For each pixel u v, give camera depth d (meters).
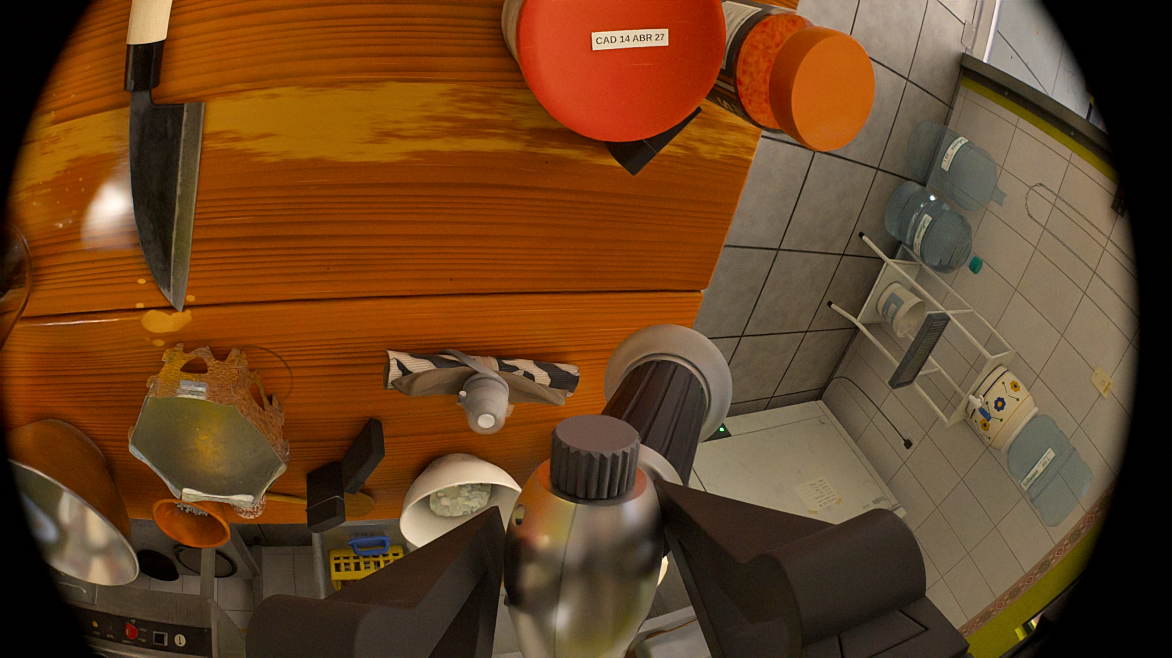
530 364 0.403
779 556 0.056
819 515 1.887
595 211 0.355
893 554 0.051
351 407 0.391
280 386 0.356
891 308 1.851
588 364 0.444
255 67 0.222
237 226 0.274
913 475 1.983
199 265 0.277
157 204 0.236
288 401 0.367
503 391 0.368
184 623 1.000
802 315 2.092
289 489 0.426
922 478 1.928
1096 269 1.067
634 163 0.296
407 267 0.335
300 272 0.309
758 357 2.162
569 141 0.317
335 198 0.289
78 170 0.199
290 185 0.273
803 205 1.709
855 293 2.140
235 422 0.288
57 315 0.244
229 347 0.320
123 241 0.242
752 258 1.786
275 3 0.204
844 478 2.080
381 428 0.401
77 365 0.270
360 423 0.404
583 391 0.463
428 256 0.335
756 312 1.974
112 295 0.257
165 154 0.221
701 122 0.335
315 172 0.274
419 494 0.401
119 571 0.311
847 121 0.222
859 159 1.657
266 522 0.446
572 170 0.330
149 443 0.271
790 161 1.571
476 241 0.340
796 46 0.197
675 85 0.220
